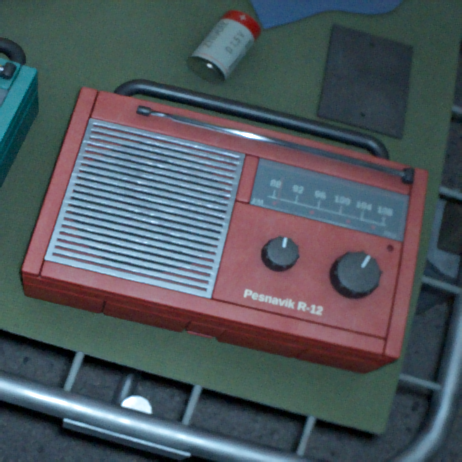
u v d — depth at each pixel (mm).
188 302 560
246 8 718
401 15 717
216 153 606
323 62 700
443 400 603
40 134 679
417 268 637
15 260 644
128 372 1013
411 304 628
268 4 715
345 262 554
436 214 885
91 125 604
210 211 581
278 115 643
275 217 579
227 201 584
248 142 598
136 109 607
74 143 599
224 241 574
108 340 623
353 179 588
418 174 589
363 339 549
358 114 679
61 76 696
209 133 600
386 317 554
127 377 1011
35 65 700
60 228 578
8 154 640
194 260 570
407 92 686
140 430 602
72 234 587
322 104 682
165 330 625
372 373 611
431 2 722
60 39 708
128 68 698
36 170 668
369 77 691
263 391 608
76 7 719
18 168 669
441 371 618
